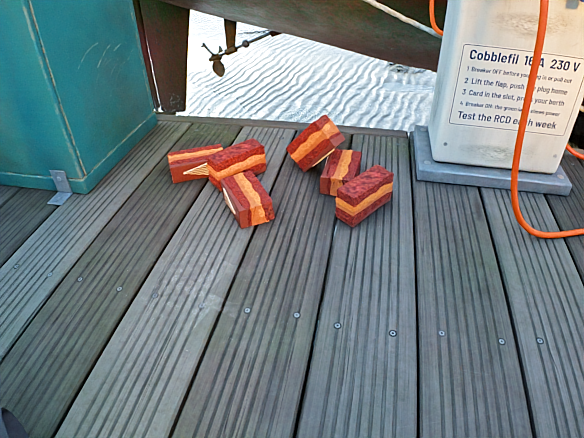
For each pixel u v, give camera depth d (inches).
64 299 24.47
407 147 39.13
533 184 32.51
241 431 18.27
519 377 19.99
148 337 22.43
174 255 27.73
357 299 24.57
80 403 19.07
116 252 27.93
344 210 29.25
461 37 27.72
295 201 32.44
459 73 29.34
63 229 29.95
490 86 29.44
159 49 108.74
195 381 20.33
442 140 33.01
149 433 18.05
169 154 35.31
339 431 18.23
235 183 31.54
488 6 26.01
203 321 23.37
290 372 20.77
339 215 30.18
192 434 18.10
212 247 28.34
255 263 27.09
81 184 32.83
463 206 31.70
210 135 41.49
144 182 34.86
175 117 45.30
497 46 27.53
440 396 19.45
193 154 35.19
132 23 36.39
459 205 31.81
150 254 27.77
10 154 32.27
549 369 20.17
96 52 32.01
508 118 30.67
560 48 26.58
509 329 22.45
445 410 18.85
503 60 28.04
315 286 25.45
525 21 26.05
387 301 24.40
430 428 18.17
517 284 25.08
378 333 22.59
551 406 18.51
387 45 72.51
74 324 22.97
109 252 27.93
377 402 19.34
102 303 24.29
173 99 118.04
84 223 30.51
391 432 18.11
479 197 32.63
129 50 36.66
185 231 29.71
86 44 30.60
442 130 32.51
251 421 18.67
